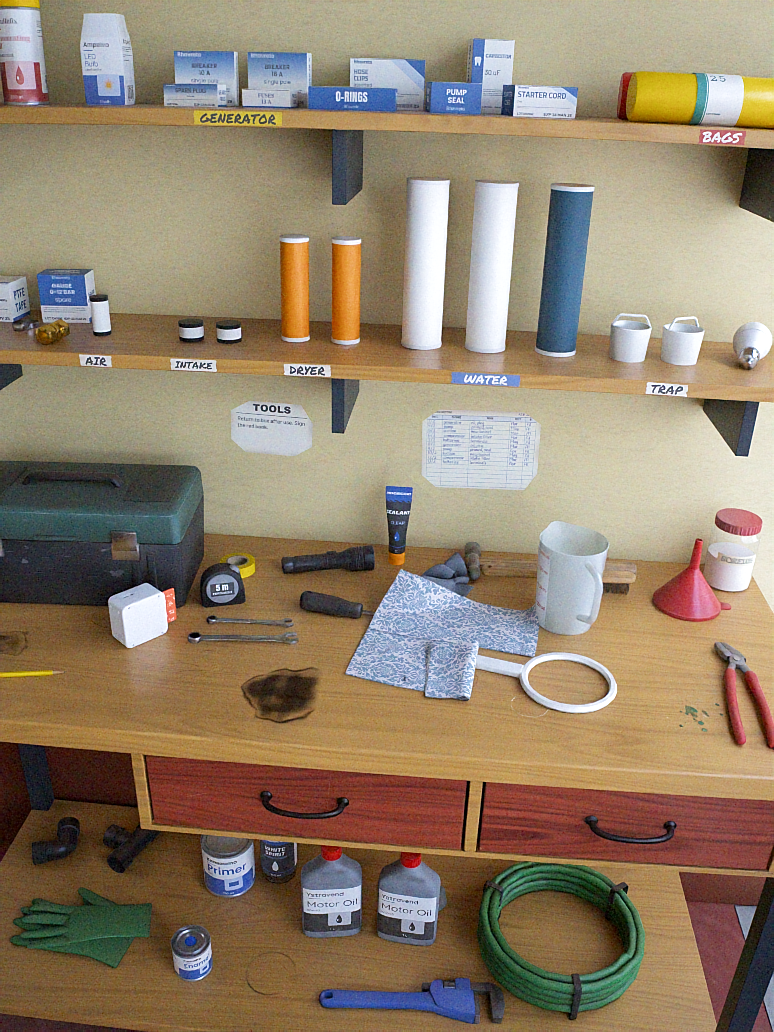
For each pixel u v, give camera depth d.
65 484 1.495
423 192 1.289
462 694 1.287
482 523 1.692
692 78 1.158
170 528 1.421
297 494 1.697
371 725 1.238
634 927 1.716
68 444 1.689
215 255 1.511
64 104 1.315
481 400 1.586
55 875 1.872
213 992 1.640
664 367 1.348
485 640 1.430
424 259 1.330
